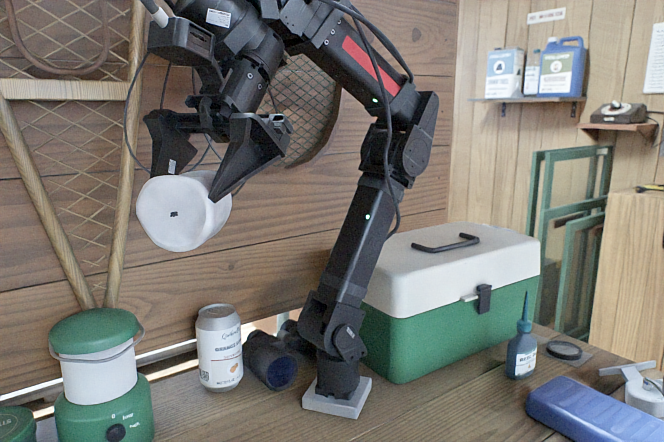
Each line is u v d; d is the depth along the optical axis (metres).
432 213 1.070
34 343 0.651
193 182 0.437
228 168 0.437
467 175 2.990
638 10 2.117
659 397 0.657
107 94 0.608
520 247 0.844
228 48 0.482
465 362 0.809
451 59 1.011
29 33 0.583
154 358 0.847
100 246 0.676
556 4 2.397
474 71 2.838
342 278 0.646
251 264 0.824
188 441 0.625
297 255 0.877
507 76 2.520
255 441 0.623
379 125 0.698
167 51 0.431
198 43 0.432
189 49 0.421
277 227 0.840
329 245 0.916
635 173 2.220
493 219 2.882
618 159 2.269
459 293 0.769
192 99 0.482
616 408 0.630
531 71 2.429
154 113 0.505
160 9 0.410
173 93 0.693
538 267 0.882
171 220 0.444
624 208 1.917
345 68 0.579
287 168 0.804
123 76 0.651
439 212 1.083
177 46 0.414
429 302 0.733
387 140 0.615
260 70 0.505
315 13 0.529
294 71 0.791
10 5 0.532
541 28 2.476
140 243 0.707
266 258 0.839
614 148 2.281
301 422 0.659
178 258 0.749
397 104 0.635
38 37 0.589
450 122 1.047
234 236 0.795
